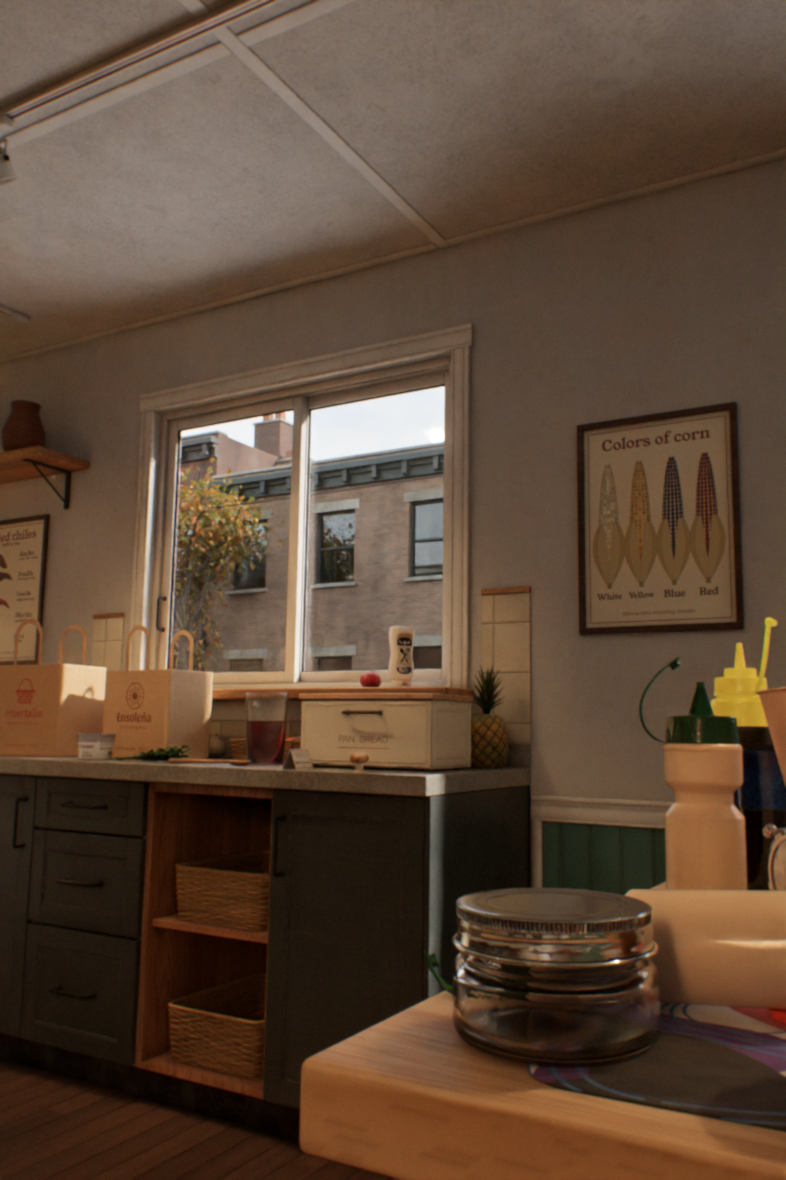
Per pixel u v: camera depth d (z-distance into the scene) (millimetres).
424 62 2316
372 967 2293
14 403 3914
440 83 2391
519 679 2858
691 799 808
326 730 2609
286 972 2409
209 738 3086
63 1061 2841
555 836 2739
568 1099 438
